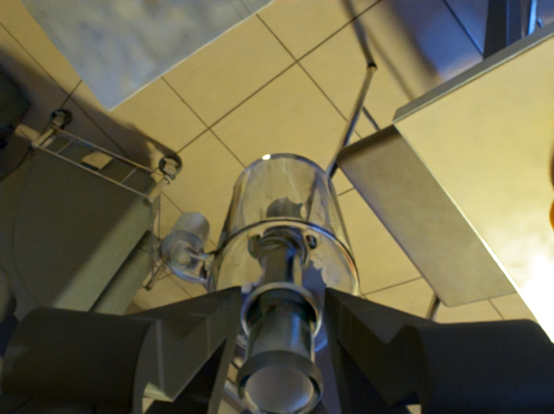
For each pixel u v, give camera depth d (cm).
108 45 59.1
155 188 159.8
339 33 121.9
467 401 6.2
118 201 154.6
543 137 40.4
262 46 132.7
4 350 24.9
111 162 165.2
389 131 80.8
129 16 55.2
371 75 118.4
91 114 175.9
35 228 141.0
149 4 53.2
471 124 42.4
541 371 6.2
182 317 9.9
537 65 36.9
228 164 165.0
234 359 67.0
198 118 157.5
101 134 180.5
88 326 6.8
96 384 6.3
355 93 130.8
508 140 41.9
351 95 131.6
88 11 56.9
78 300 136.6
